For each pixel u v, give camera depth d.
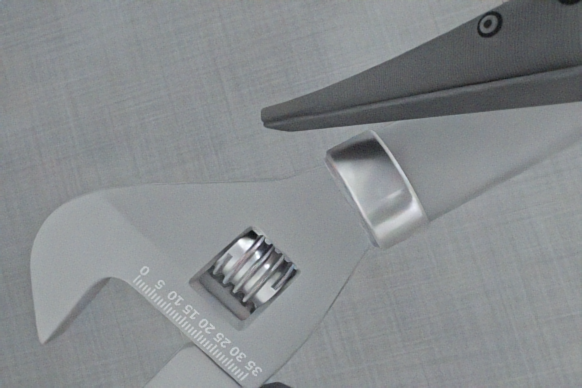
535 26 0.061
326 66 0.361
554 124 0.095
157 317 0.369
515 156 0.096
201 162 0.370
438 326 0.343
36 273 0.110
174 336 0.367
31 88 0.390
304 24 0.365
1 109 0.393
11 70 0.393
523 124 0.094
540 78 0.061
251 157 0.365
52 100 0.387
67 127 0.385
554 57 0.060
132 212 0.106
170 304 0.107
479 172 0.096
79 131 0.383
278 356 0.105
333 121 0.097
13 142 0.390
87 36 0.386
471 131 0.095
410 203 0.096
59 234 0.109
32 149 0.388
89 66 0.385
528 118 0.094
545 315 0.334
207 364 0.107
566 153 0.337
